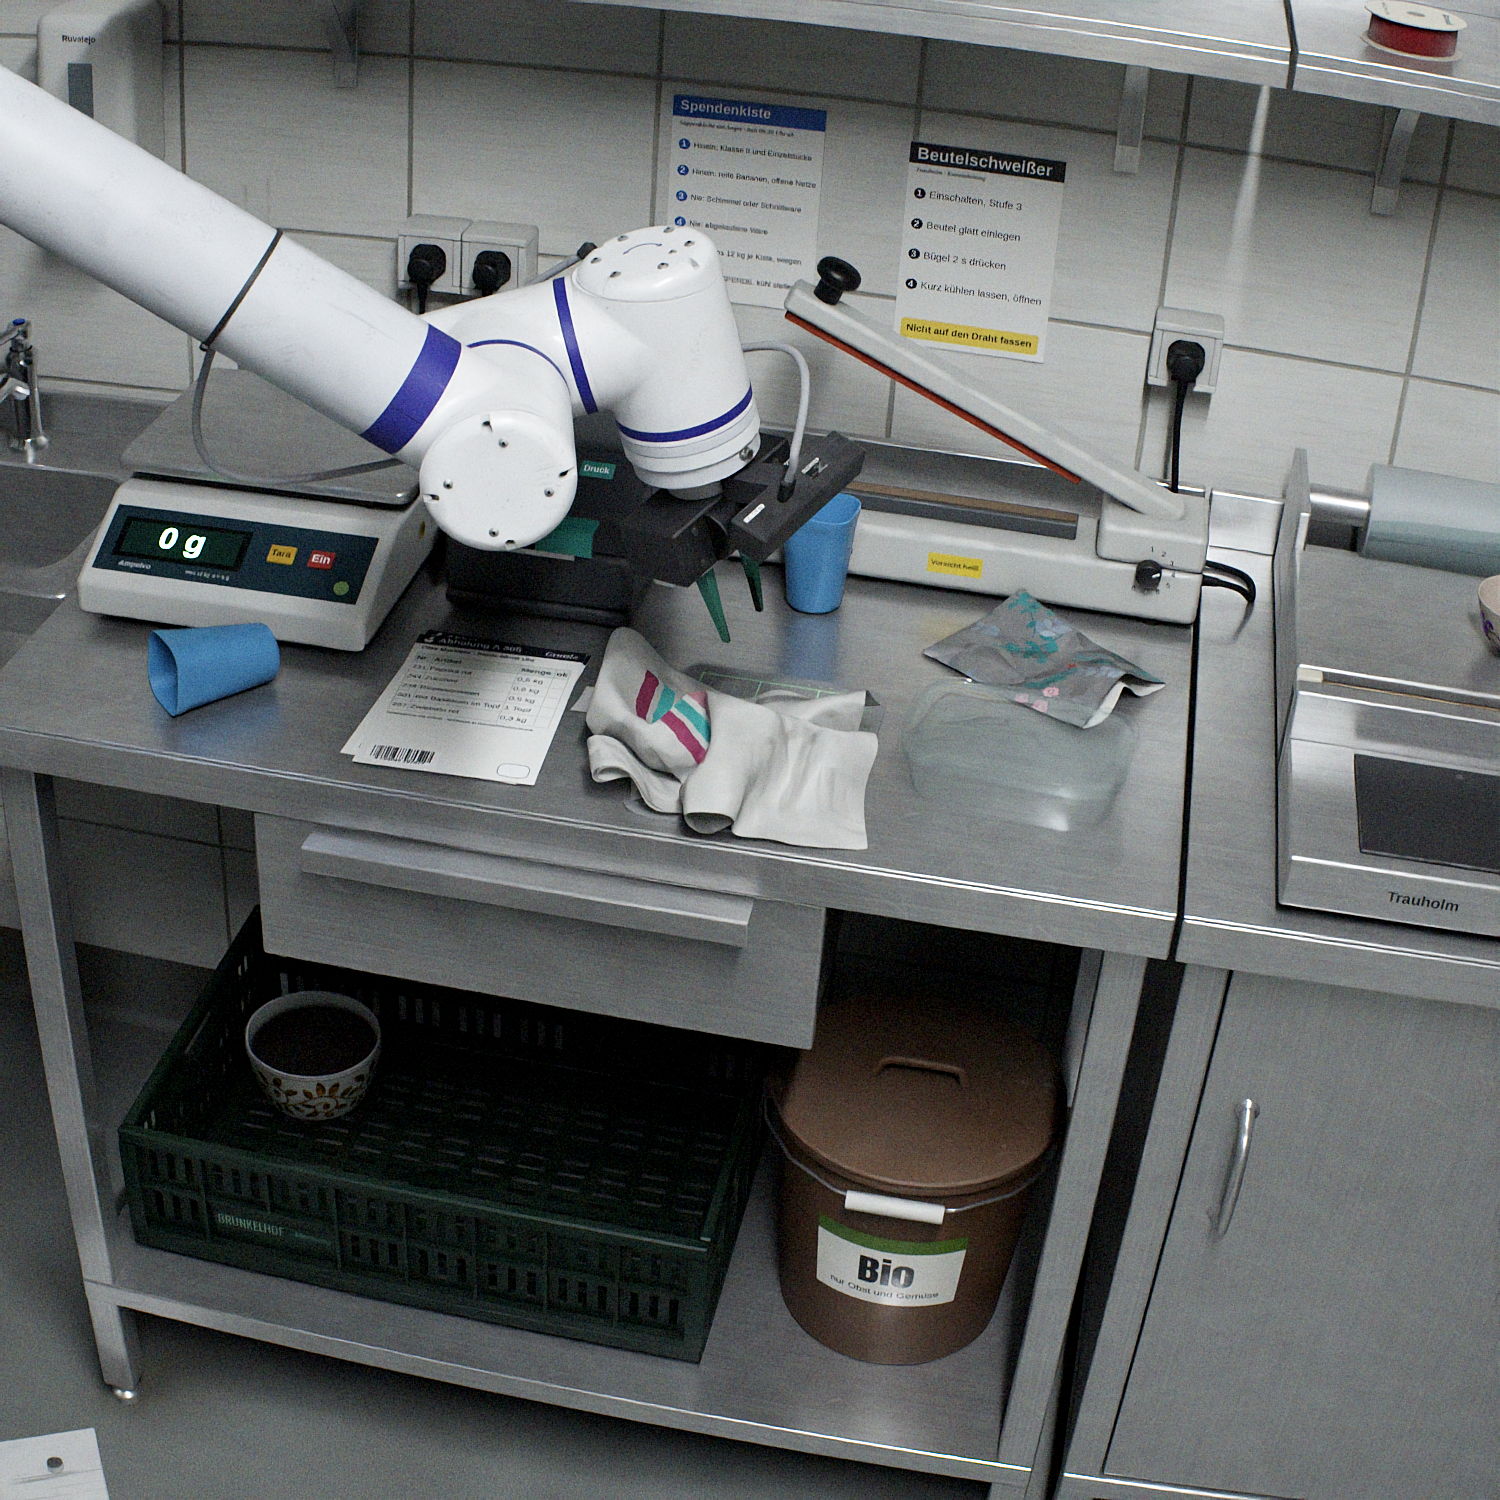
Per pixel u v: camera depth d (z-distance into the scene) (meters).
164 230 1.339
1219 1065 1.806
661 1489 2.297
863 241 2.167
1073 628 2.041
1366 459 2.179
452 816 1.778
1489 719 1.771
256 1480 2.262
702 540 1.641
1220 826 1.800
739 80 2.104
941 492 2.252
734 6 1.766
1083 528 2.098
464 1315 2.217
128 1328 2.279
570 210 2.208
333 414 1.427
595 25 2.101
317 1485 2.265
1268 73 1.708
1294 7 1.830
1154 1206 1.892
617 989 1.845
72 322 2.379
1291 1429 2.013
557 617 2.009
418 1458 2.309
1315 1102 1.807
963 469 2.234
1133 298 2.143
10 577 2.131
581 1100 2.506
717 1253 2.234
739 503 1.644
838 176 2.137
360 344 1.397
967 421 2.246
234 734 1.830
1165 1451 2.058
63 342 2.394
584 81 2.133
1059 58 2.032
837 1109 2.109
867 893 1.739
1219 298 2.124
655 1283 2.152
